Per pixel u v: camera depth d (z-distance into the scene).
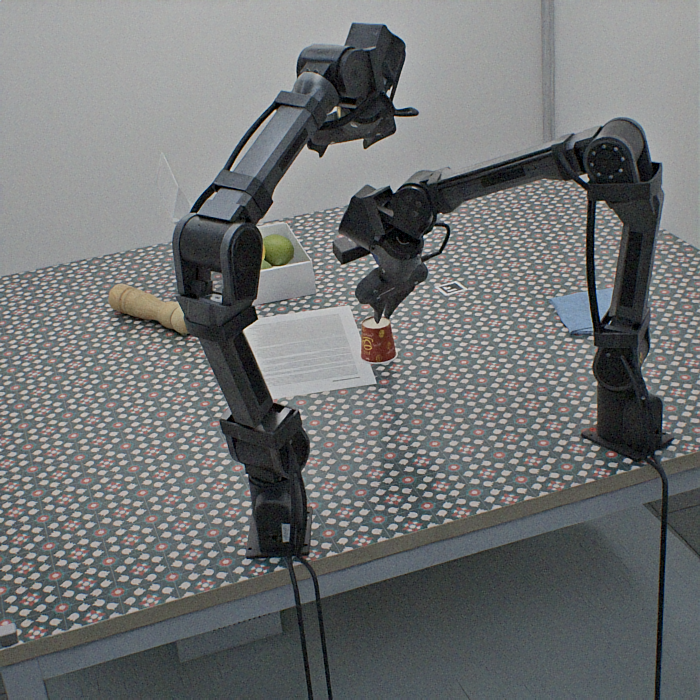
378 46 1.471
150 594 1.450
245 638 2.332
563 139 1.499
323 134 1.585
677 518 2.964
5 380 1.987
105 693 2.249
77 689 2.266
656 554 2.472
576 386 1.805
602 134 1.465
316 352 1.978
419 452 1.680
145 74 2.322
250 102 2.414
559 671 2.196
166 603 1.436
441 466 1.643
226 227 1.301
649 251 1.515
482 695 2.159
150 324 2.131
